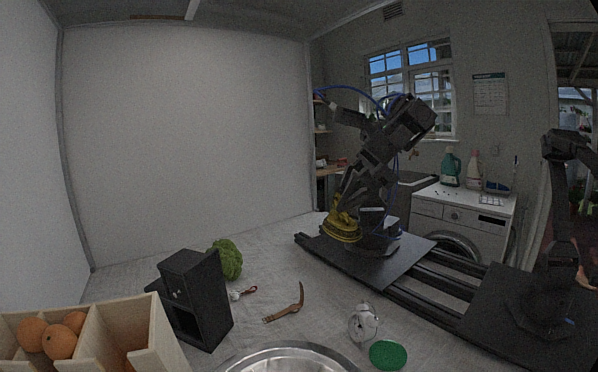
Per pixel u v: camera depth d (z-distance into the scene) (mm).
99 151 691
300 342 339
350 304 556
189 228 939
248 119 1013
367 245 724
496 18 937
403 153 1882
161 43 741
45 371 142
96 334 210
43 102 459
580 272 1001
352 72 2176
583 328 187
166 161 845
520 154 1061
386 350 382
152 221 845
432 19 1339
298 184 1232
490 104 1170
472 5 1039
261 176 1099
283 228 1098
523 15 768
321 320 510
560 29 646
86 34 565
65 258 511
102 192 718
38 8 310
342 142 2510
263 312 550
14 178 310
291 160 1182
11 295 219
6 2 166
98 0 1123
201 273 405
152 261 809
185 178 899
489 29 1011
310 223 1139
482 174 1197
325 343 438
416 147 1707
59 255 477
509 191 1051
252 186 1080
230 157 996
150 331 210
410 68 1741
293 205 1236
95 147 680
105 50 627
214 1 1643
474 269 558
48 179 490
